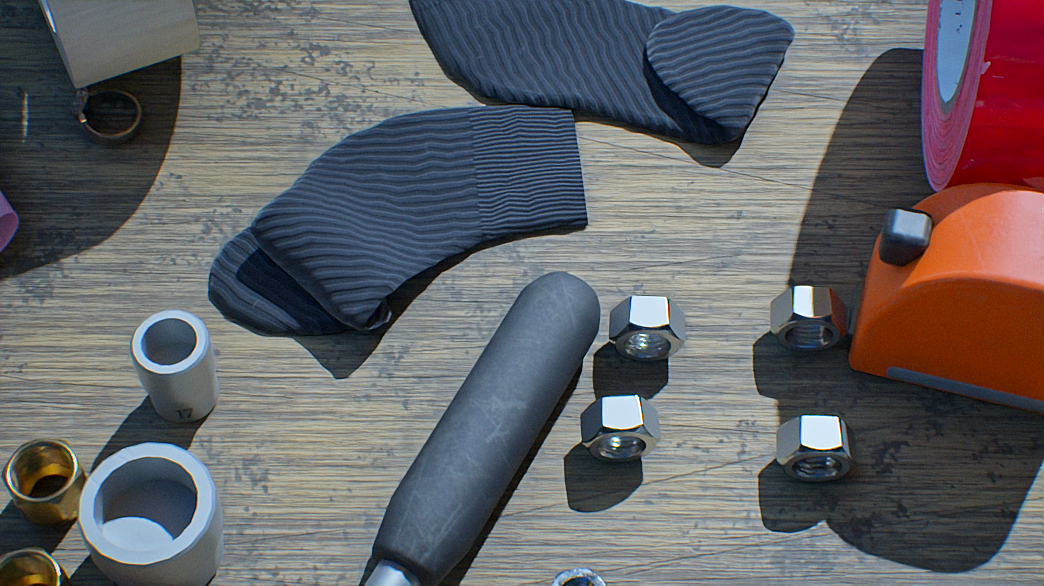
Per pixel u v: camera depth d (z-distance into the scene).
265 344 0.687
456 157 0.725
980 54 0.625
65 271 0.703
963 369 0.660
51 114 0.740
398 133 0.731
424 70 0.753
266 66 0.753
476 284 0.701
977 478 0.661
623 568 0.642
